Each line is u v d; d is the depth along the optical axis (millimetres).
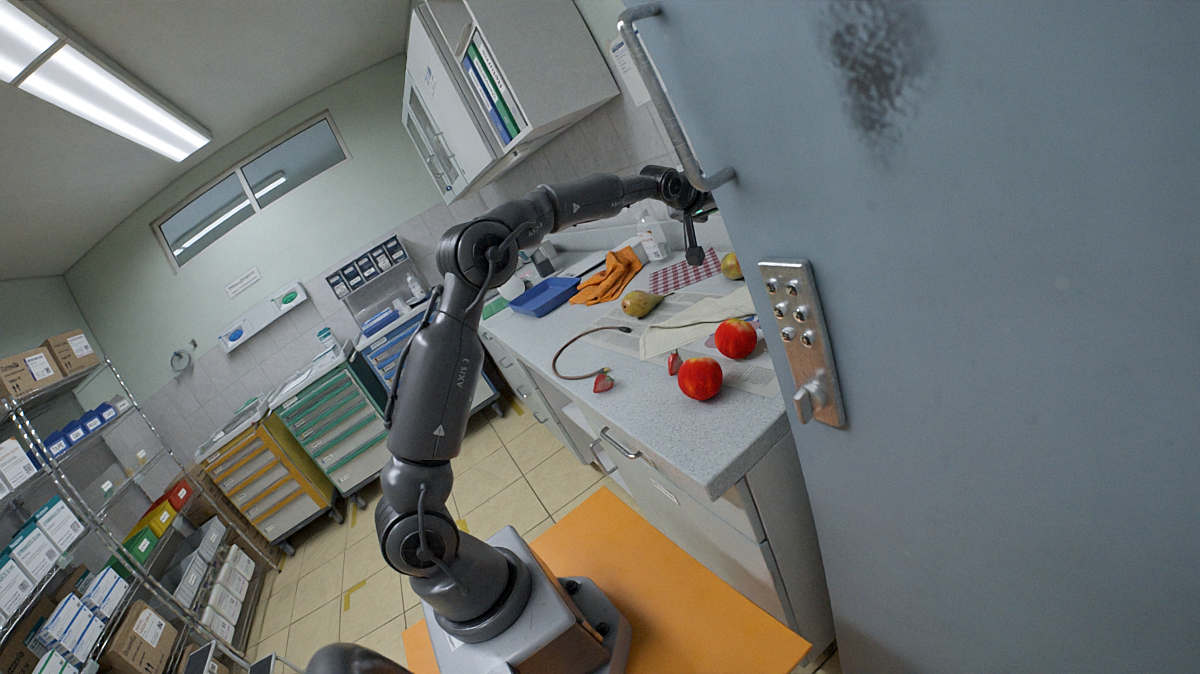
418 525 373
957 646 328
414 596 1677
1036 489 194
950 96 151
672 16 265
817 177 253
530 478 2175
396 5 2028
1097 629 150
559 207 465
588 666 415
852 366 315
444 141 1747
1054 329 154
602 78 1129
